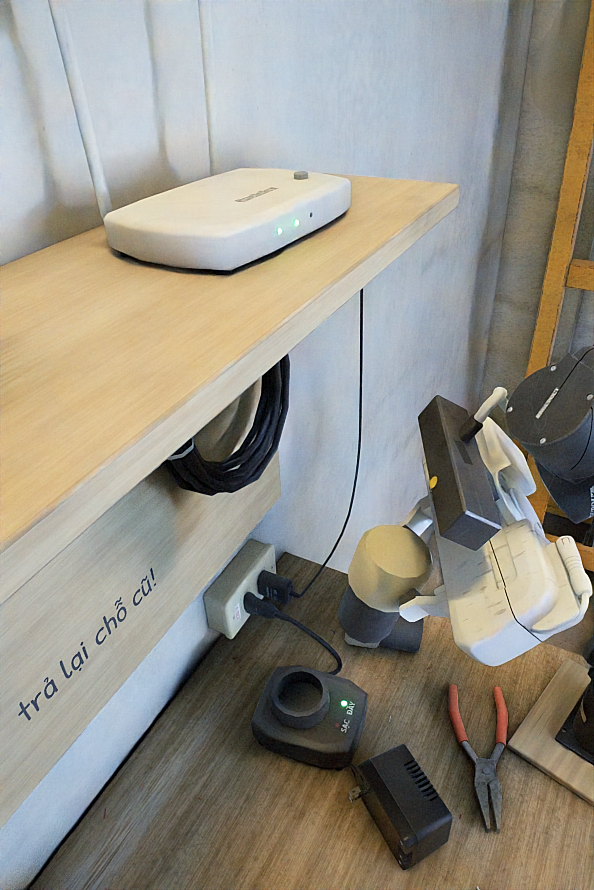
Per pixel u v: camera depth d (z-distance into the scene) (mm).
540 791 653
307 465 975
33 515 199
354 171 866
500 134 1590
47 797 592
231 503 747
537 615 378
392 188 536
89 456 225
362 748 703
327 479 1070
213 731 726
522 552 404
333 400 1006
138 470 239
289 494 940
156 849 620
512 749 688
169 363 282
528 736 694
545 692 739
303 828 633
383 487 1408
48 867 606
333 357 962
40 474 217
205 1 433
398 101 944
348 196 460
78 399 258
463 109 1249
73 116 428
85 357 290
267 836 628
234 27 558
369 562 472
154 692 728
